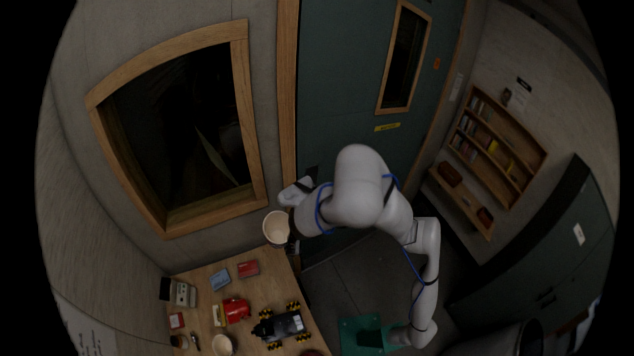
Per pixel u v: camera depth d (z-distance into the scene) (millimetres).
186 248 593
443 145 1431
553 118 379
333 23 400
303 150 643
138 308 268
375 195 200
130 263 328
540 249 401
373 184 205
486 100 909
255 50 354
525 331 255
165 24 180
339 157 240
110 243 236
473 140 1045
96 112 123
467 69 901
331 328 1140
